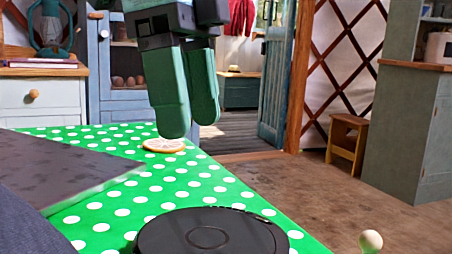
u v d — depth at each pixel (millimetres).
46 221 190
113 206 460
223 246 340
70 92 1427
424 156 2272
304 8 2970
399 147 2421
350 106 3286
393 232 2020
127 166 556
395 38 2413
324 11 3064
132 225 419
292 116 3194
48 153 590
